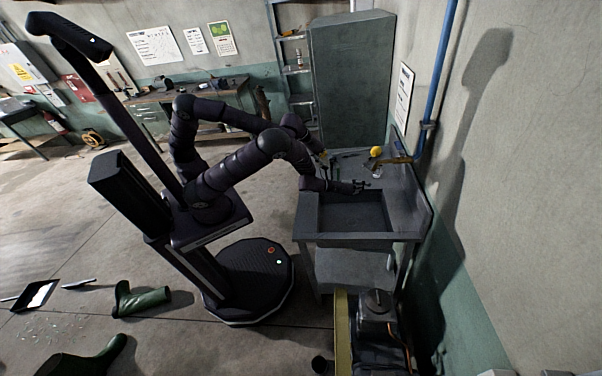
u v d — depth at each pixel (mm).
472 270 578
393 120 1348
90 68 650
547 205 353
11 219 2814
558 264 340
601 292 284
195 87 2972
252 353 1385
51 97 3673
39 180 3514
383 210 1165
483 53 487
